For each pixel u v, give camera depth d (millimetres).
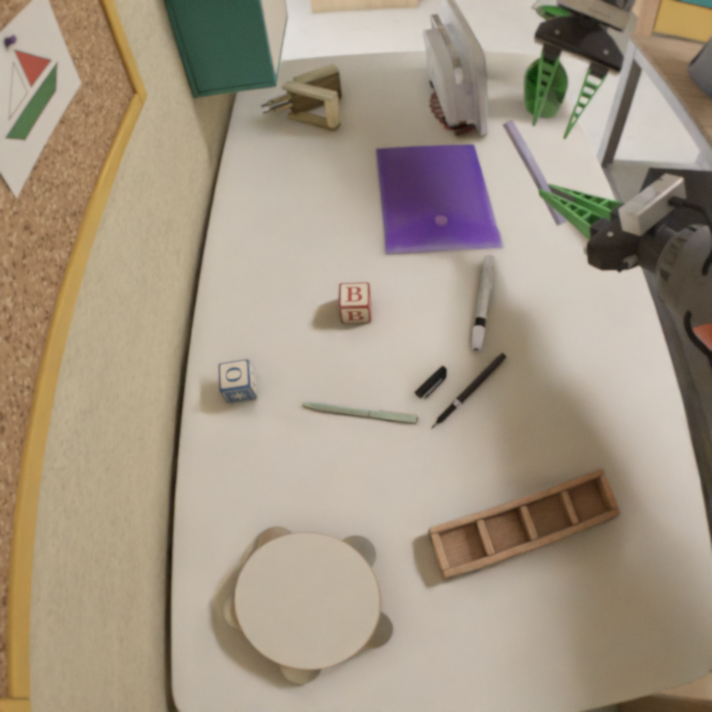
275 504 600
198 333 712
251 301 730
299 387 667
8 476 309
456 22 768
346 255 758
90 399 460
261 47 691
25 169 334
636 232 487
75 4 369
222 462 626
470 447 620
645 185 1250
